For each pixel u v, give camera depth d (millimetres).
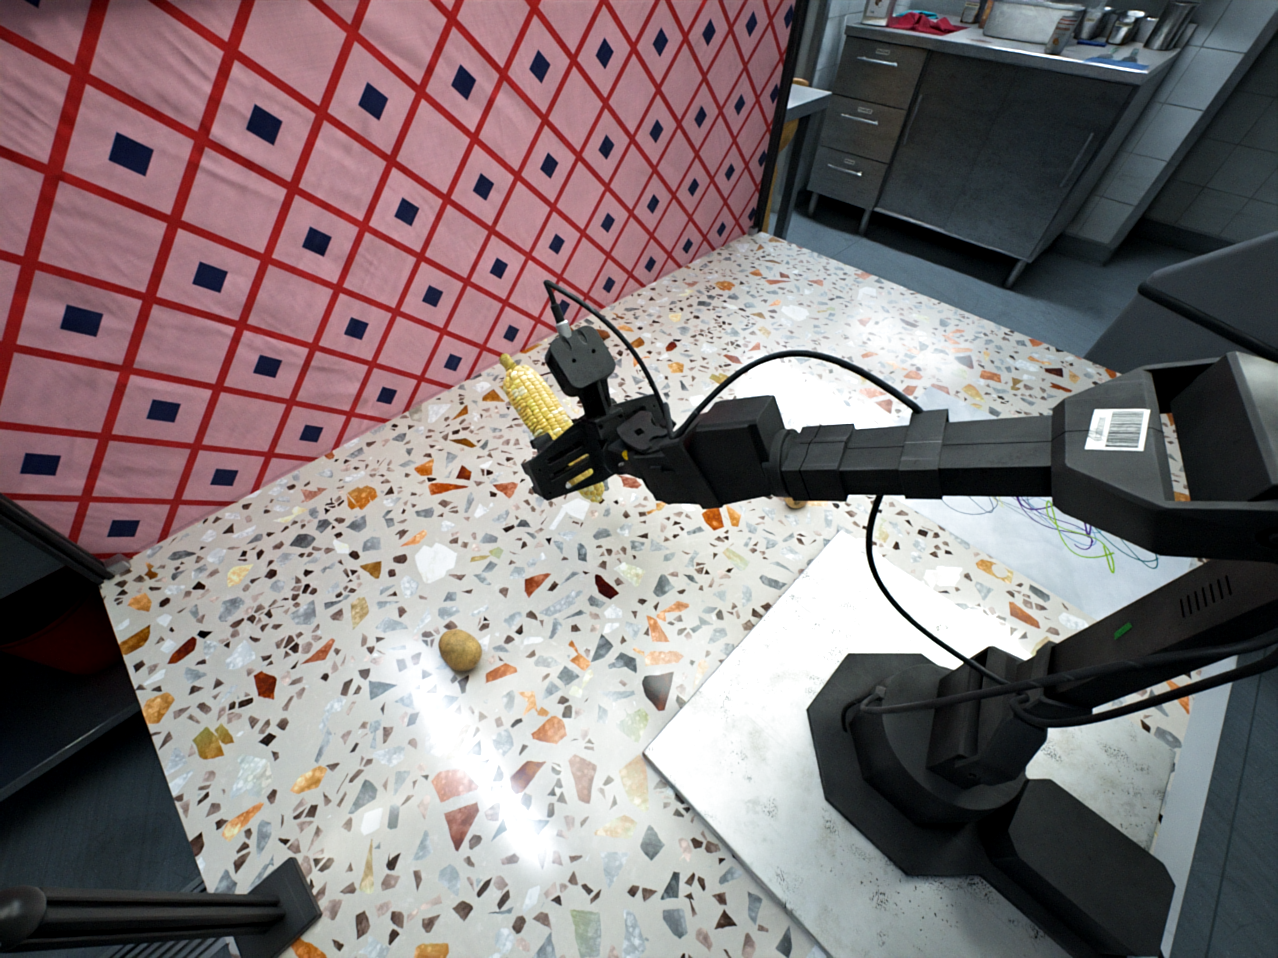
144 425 612
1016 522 729
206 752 532
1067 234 2761
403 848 481
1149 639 278
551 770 524
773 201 3096
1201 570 265
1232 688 1290
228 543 701
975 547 702
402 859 475
